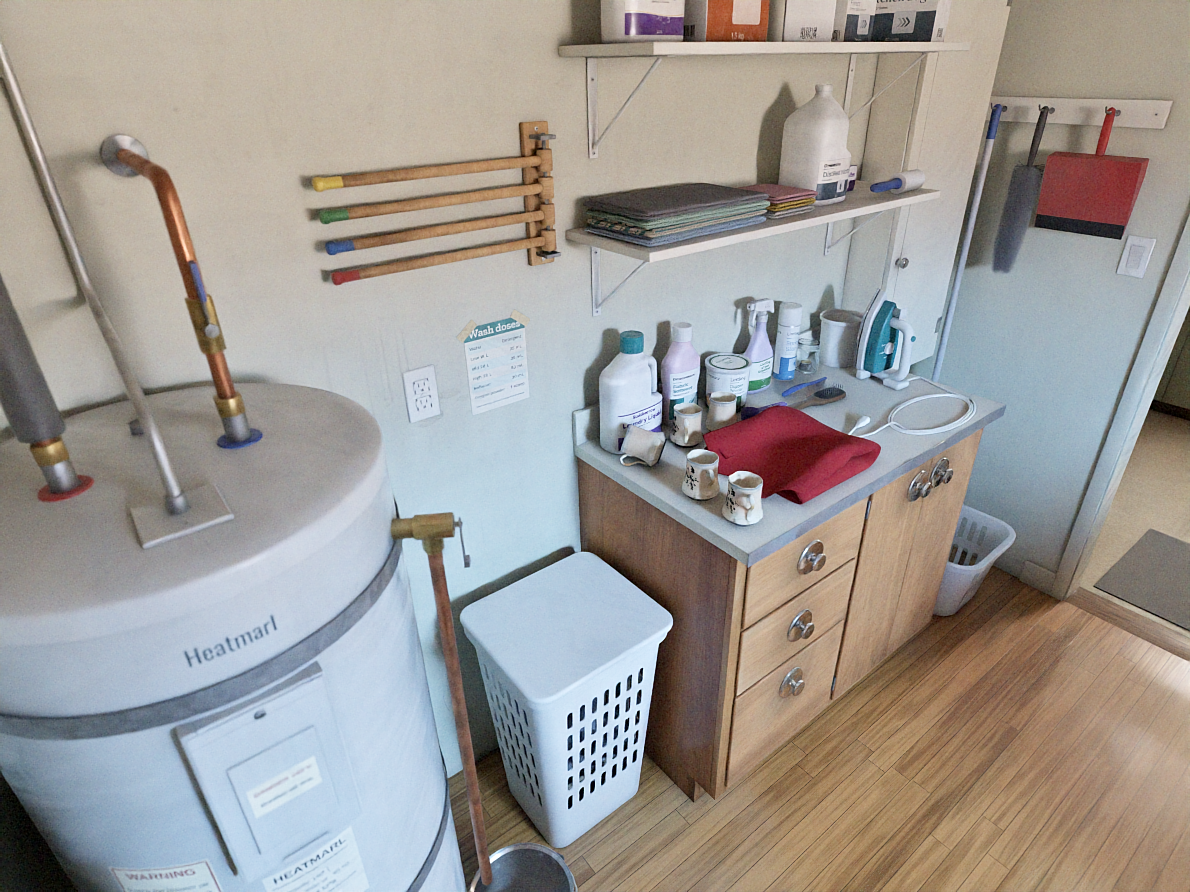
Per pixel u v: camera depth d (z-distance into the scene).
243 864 0.872
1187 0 1.821
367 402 1.392
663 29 1.304
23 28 0.905
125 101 0.994
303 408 1.056
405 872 1.134
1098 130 2.053
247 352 1.219
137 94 1.000
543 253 1.472
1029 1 2.089
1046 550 2.552
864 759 1.991
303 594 0.816
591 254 1.595
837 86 1.907
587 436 1.780
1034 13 2.088
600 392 1.681
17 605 0.684
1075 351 2.278
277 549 0.770
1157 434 3.649
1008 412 2.509
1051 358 2.342
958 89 2.005
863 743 2.037
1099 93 2.024
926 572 2.114
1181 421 3.772
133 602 0.695
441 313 1.421
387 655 0.989
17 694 0.725
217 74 1.049
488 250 1.380
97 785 0.793
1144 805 1.856
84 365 1.079
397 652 1.020
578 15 1.369
